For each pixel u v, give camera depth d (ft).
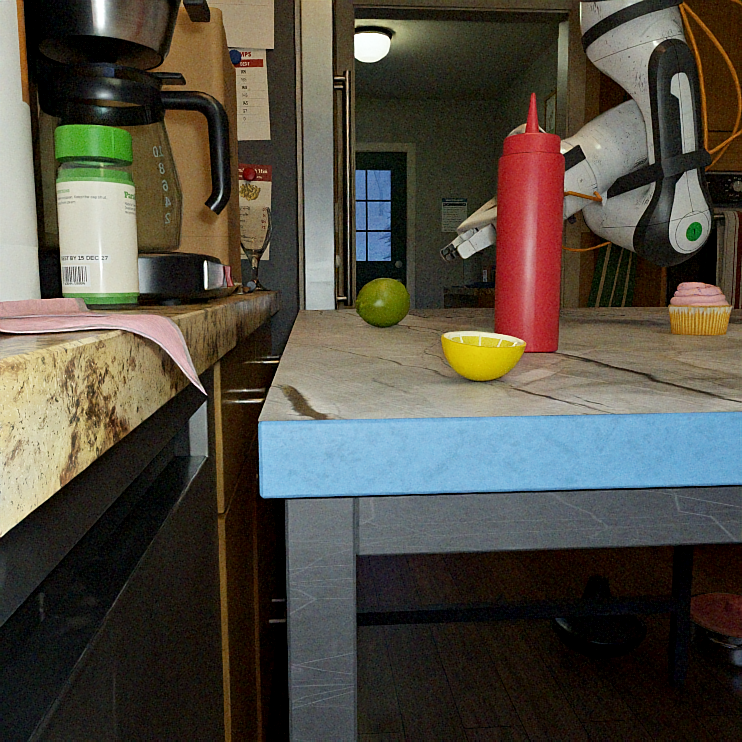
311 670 1.057
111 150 1.544
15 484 0.565
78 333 0.835
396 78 17.382
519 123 17.334
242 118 5.313
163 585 1.563
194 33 3.281
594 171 2.866
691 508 1.074
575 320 3.444
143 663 1.375
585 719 5.048
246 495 3.306
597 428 1.012
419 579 7.439
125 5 1.867
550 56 15.036
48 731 0.889
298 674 1.056
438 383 1.324
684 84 2.645
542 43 14.876
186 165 3.350
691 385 1.284
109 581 1.307
